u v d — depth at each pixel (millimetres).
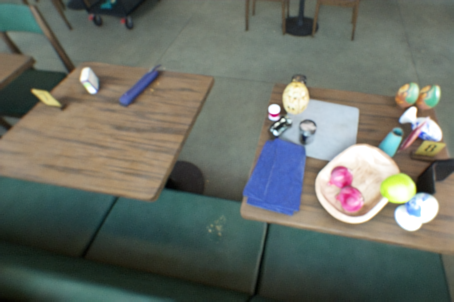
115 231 998
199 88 1102
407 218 719
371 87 2191
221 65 2396
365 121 978
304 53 2512
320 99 1055
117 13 2686
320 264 920
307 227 732
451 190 795
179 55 2501
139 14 3031
